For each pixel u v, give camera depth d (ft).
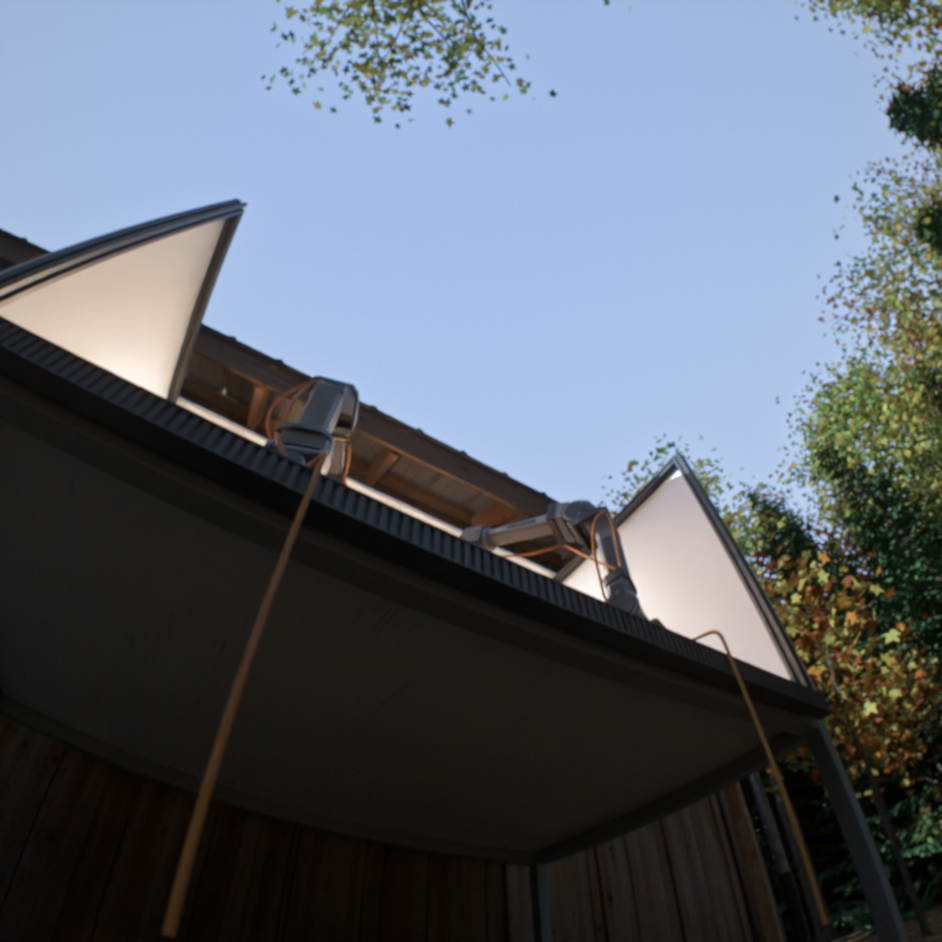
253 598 1.969
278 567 1.150
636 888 4.933
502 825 3.661
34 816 2.644
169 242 3.007
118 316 2.855
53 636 2.220
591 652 1.991
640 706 2.502
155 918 2.644
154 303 3.324
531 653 2.179
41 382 1.285
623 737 2.718
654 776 3.130
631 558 5.395
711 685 2.301
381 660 2.208
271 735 2.707
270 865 3.444
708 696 2.254
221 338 6.493
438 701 2.420
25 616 2.132
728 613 3.915
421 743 2.708
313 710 2.501
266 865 3.427
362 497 1.709
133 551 1.823
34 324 1.962
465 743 2.706
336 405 2.575
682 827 6.022
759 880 5.593
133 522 1.732
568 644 1.952
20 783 2.740
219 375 7.362
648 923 4.600
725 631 3.858
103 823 2.943
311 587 1.924
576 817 3.593
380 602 1.971
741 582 3.935
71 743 2.831
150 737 2.863
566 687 2.356
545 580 1.955
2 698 2.700
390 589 1.750
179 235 3.097
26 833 2.517
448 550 1.757
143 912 2.628
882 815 10.733
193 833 0.645
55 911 2.228
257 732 2.693
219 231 3.795
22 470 1.581
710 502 4.628
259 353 6.716
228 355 6.296
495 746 2.734
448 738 2.667
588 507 3.417
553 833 3.849
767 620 3.461
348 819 3.608
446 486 8.679
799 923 2.740
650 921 4.632
